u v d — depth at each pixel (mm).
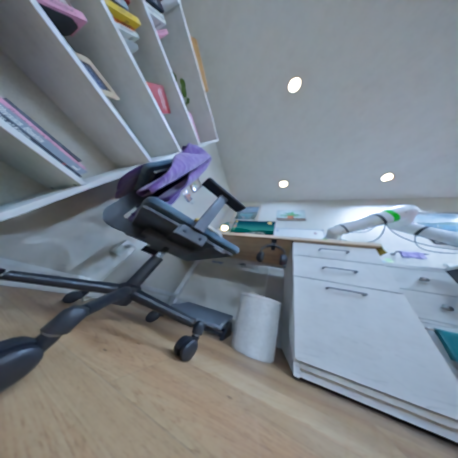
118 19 530
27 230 517
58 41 376
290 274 763
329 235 1049
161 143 825
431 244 1215
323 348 435
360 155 1505
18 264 501
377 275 578
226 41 1087
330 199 2078
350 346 427
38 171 444
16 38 394
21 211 345
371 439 241
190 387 235
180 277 1401
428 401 329
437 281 682
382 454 213
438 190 1601
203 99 1040
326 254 707
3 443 105
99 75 546
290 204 2212
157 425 154
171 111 874
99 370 211
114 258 807
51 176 450
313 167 1741
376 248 685
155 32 620
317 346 441
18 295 423
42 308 380
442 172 1447
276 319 598
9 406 130
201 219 432
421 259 1129
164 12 750
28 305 372
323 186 1927
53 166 397
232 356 452
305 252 743
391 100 1127
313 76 1125
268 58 1105
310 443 192
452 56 907
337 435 225
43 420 127
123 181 479
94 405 155
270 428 198
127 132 558
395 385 355
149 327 495
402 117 1191
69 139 580
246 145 1721
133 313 629
